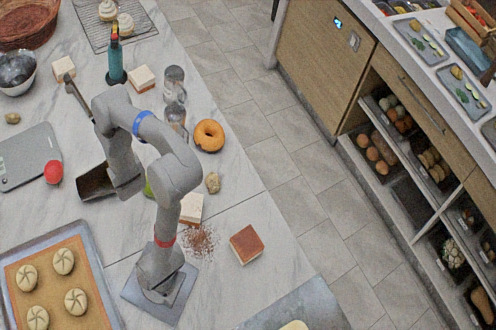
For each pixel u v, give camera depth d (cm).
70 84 123.8
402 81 184.5
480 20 201.3
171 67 126.9
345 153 253.6
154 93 134.4
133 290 95.9
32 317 82.7
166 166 58.6
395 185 233.3
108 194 110.2
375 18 188.7
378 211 239.6
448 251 206.6
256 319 87.5
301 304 91.5
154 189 60.4
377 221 236.7
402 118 227.9
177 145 60.5
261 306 102.0
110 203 108.8
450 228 190.2
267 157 245.8
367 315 201.6
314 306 91.9
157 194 60.3
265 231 114.4
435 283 203.9
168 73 125.2
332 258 216.7
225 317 98.5
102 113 70.0
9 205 100.9
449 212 196.2
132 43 146.1
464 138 161.4
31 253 95.2
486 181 158.6
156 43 148.6
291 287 106.6
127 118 64.9
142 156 119.6
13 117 113.2
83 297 89.0
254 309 101.2
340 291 206.6
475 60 192.0
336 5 213.9
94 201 108.0
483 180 160.0
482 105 168.1
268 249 111.5
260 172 238.5
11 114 113.2
